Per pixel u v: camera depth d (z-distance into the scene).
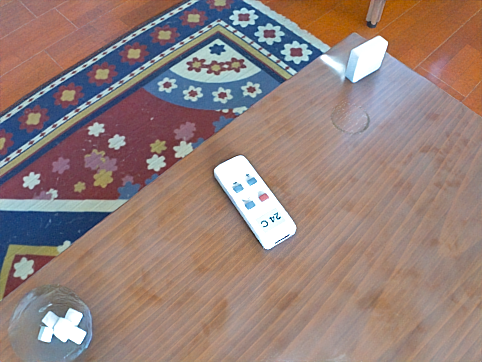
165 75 1.347
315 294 0.539
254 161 0.640
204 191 0.615
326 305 0.531
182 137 1.222
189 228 0.586
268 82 1.329
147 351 0.503
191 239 0.577
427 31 1.477
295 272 0.554
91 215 1.097
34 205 1.112
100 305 0.531
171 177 0.627
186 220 0.592
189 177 0.626
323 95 0.707
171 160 1.182
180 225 0.588
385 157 0.644
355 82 0.722
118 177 1.155
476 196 0.609
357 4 1.548
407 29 1.479
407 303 0.531
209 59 1.382
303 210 0.599
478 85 1.344
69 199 1.121
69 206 1.111
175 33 1.448
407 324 0.517
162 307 0.531
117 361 0.496
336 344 0.507
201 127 1.240
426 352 0.499
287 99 0.702
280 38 1.429
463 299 0.532
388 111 0.690
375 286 0.543
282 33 1.440
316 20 1.495
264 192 0.593
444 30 1.483
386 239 0.576
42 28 1.492
